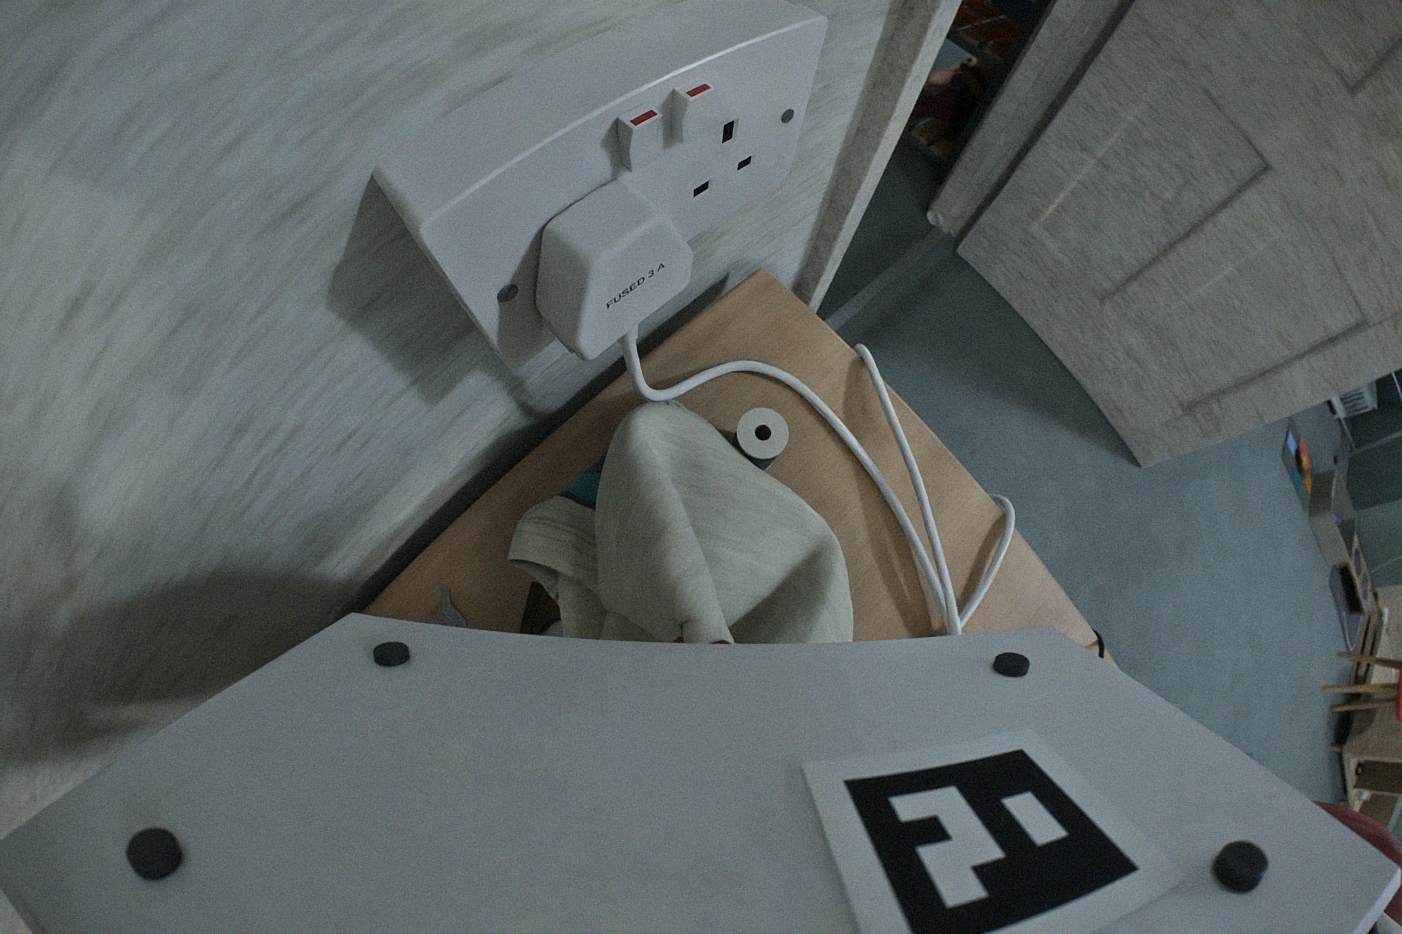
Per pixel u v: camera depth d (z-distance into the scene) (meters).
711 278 0.328
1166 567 1.043
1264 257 0.499
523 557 0.245
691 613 0.143
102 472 0.083
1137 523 1.066
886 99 0.245
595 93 0.107
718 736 0.057
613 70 0.112
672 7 0.121
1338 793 0.819
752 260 0.352
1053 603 0.285
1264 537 1.076
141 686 0.142
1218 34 0.306
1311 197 0.339
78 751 0.107
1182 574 1.041
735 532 0.240
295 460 0.162
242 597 0.183
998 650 0.077
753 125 0.154
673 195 0.160
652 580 0.158
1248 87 0.326
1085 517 1.064
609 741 0.056
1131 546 1.053
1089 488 1.080
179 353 0.090
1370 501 0.954
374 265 0.131
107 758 0.132
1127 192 0.689
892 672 0.072
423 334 0.173
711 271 0.319
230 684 0.217
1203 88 0.402
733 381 0.308
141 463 0.097
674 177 0.152
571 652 0.079
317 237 0.106
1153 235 0.700
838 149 0.291
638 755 0.053
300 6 0.054
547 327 0.162
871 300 1.156
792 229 0.355
